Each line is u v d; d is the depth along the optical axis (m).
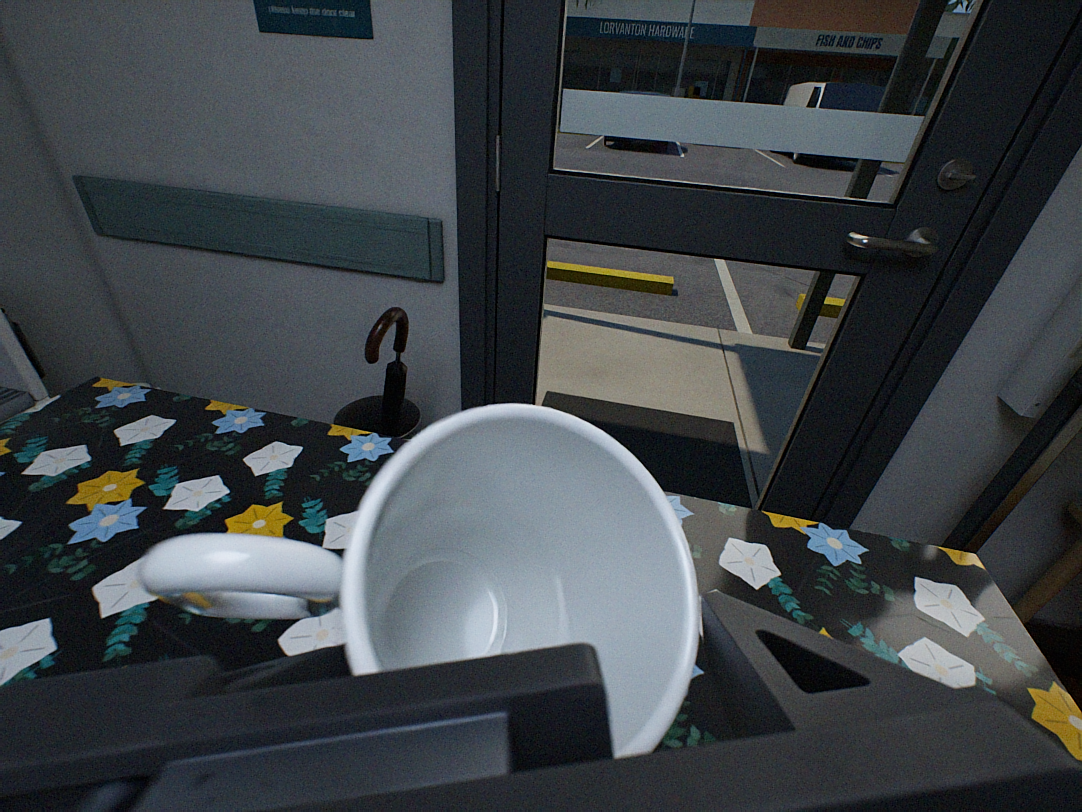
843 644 0.091
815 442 1.161
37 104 1.128
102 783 0.058
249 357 1.400
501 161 0.981
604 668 0.137
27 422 0.689
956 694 0.077
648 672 0.118
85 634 0.444
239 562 0.094
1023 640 0.500
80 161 1.182
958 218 0.868
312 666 0.099
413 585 0.199
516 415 0.124
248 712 0.059
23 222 1.163
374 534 0.130
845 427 1.124
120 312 1.416
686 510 0.626
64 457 0.634
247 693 0.063
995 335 0.951
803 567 0.561
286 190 1.108
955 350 0.967
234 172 1.112
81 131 1.140
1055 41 0.727
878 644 0.486
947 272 0.911
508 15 0.853
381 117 0.982
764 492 1.285
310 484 0.622
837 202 0.901
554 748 0.059
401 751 0.054
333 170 1.060
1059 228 0.841
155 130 1.099
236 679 0.093
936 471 1.129
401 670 0.063
